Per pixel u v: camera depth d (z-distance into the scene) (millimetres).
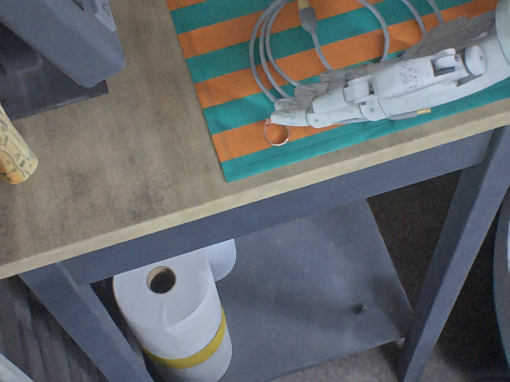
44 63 725
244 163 679
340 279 1479
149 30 740
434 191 1781
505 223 1419
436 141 693
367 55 716
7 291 772
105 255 763
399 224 1754
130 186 677
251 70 715
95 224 665
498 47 540
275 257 1502
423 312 1263
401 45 718
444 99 564
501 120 696
